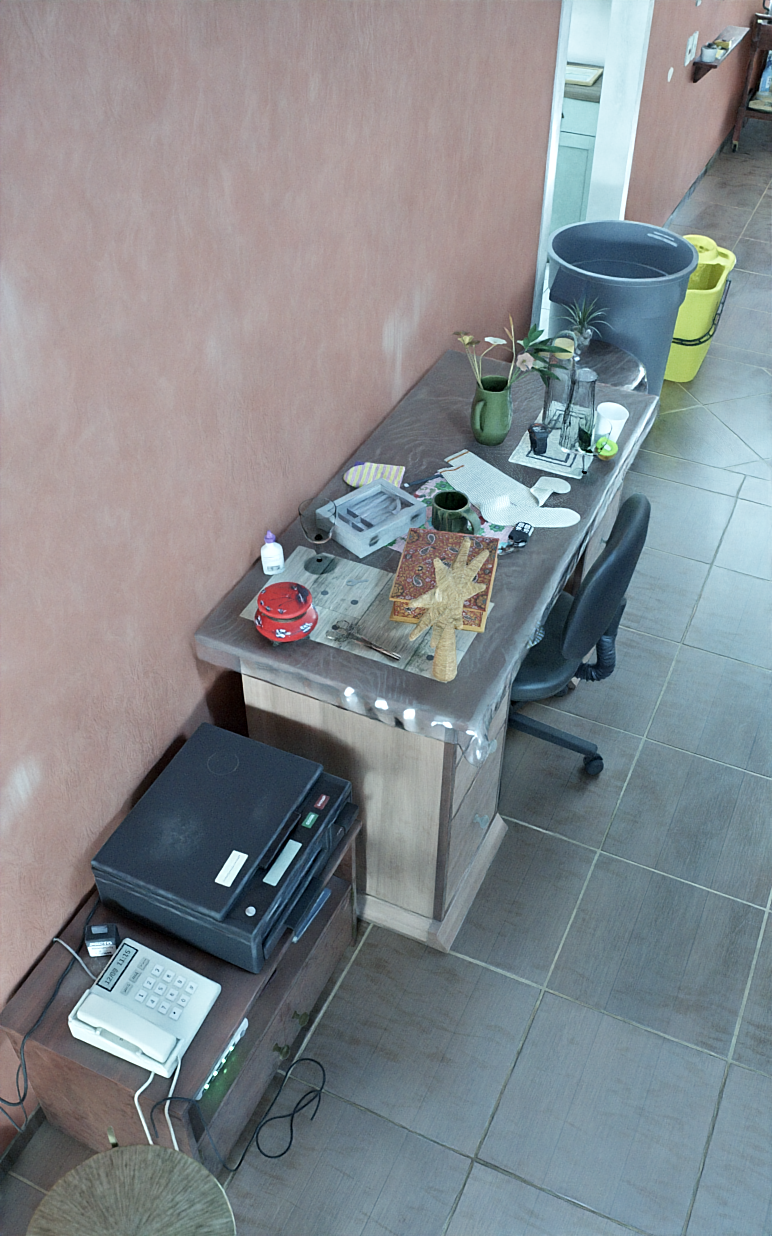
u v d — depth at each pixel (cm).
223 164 189.2
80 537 183.3
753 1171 223.0
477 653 224.2
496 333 362.1
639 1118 231.4
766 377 468.1
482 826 258.6
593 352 377.8
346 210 237.2
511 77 305.4
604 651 272.2
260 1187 220.0
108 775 214.5
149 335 184.4
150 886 201.0
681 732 314.7
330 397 258.1
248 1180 221.0
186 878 202.2
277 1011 221.9
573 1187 220.6
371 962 259.0
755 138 703.6
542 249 379.6
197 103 177.1
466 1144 227.1
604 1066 240.1
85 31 148.7
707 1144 227.3
